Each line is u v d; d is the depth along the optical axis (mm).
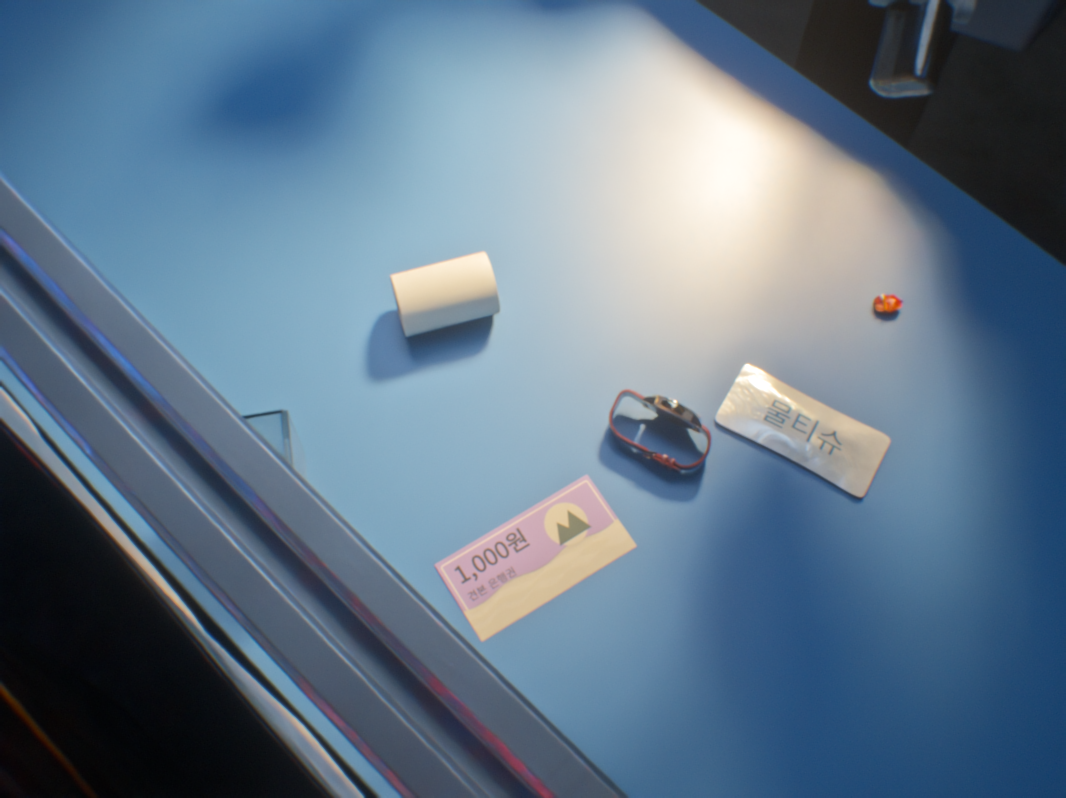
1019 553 883
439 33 1097
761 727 824
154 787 1240
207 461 257
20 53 1082
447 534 883
